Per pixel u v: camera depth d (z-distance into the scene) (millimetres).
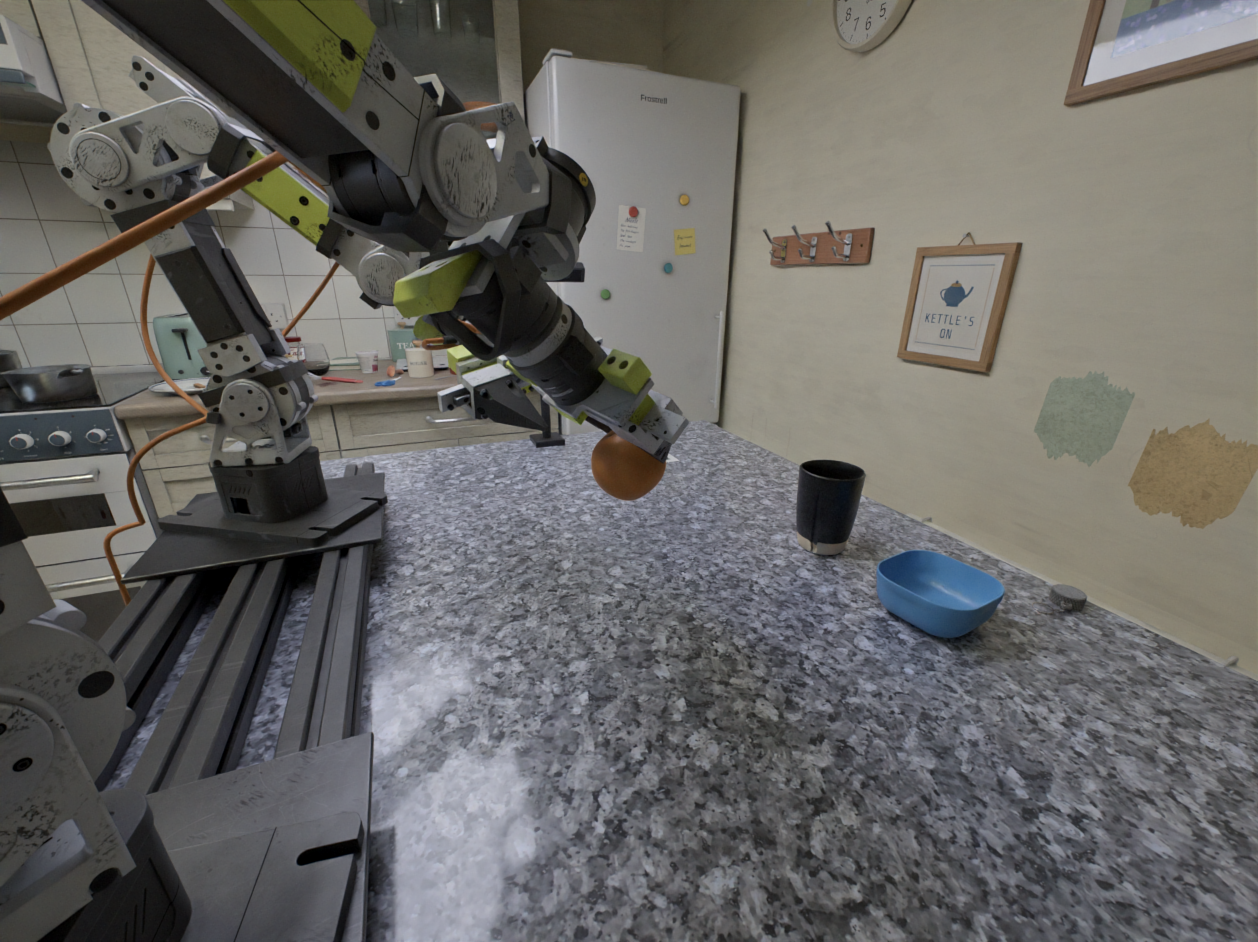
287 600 541
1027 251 980
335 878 246
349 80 208
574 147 1498
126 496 1399
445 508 772
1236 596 784
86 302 1680
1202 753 383
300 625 513
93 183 468
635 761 373
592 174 1540
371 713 411
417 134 244
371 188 260
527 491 835
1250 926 281
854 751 382
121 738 373
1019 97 959
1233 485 771
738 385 1912
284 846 260
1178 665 470
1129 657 480
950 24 1054
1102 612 545
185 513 619
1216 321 765
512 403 501
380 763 369
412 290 303
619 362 376
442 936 273
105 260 209
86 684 171
